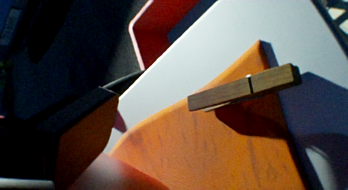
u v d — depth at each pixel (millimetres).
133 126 271
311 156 150
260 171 173
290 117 163
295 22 163
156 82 255
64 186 76
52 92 3013
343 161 135
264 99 175
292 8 164
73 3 2772
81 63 2505
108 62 2156
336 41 143
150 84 261
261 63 178
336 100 142
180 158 226
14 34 2680
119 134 293
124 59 1998
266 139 172
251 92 166
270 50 175
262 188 171
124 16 2040
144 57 664
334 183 138
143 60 657
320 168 145
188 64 228
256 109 179
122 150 284
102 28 2267
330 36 146
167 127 239
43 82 3270
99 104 84
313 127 151
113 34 2133
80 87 2488
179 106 230
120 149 287
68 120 71
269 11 177
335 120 141
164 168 239
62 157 69
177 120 231
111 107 94
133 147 271
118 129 295
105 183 128
